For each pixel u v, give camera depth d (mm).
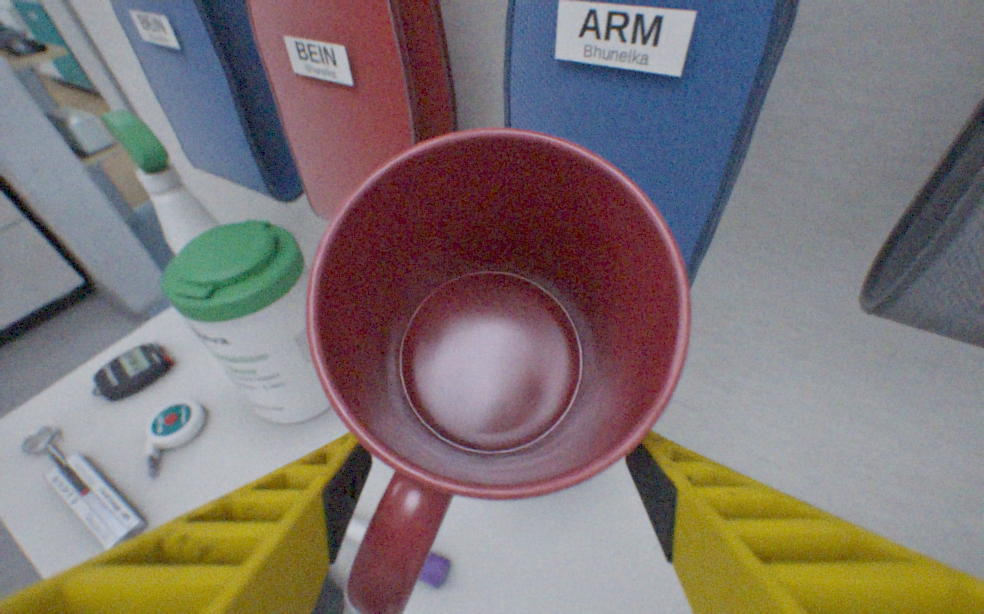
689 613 352
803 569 60
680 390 392
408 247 140
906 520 345
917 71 191
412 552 93
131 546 67
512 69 199
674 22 154
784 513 78
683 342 92
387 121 263
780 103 225
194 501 435
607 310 145
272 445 472
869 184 225
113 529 407
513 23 189
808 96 217
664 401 88
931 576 58
